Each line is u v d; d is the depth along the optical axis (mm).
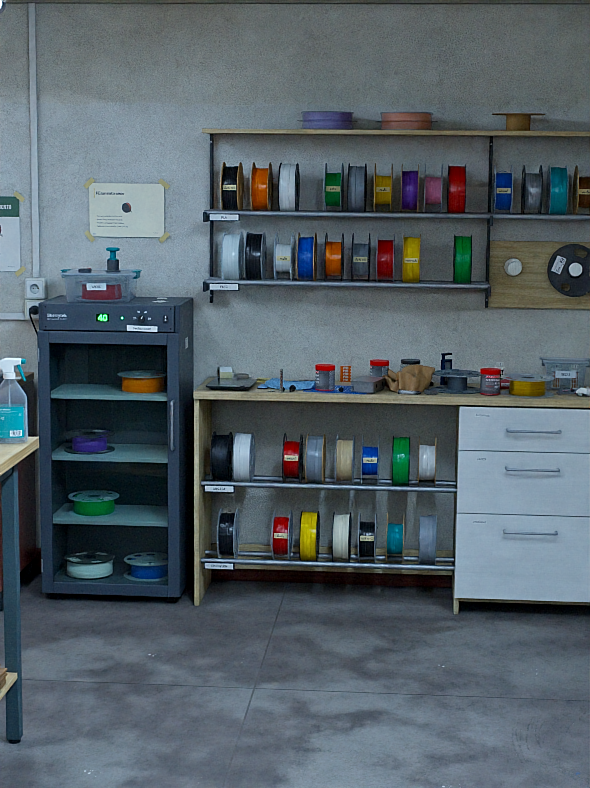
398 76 5681
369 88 5697
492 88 5659
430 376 5573
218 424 5947
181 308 5556
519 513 5500
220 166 5789
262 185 5581
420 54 5662
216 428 5950
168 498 5608
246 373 5811
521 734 4423
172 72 5749
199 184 5807
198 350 5907
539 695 4751
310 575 5995
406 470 5558
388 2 5619
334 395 5490
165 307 5504
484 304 5787
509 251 5727
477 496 5503
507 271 5723
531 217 5524
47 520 5660
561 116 5654
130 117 5789
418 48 5659
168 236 5840
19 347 5966
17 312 5944
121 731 4416
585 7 5586
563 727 4482
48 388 5581
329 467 5936
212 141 5743
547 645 5249
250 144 5767
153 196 5820
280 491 5968
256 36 5702
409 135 5653
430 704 4662
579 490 5469
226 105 5751
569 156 5674
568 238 5722
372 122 5716
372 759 4226
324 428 5914
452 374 5574
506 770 4158
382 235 5778
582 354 5785
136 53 5749
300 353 5876
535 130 5670
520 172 5699
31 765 4160
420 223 5759
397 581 5969
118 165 5821
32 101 5795
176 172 5807
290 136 5749
